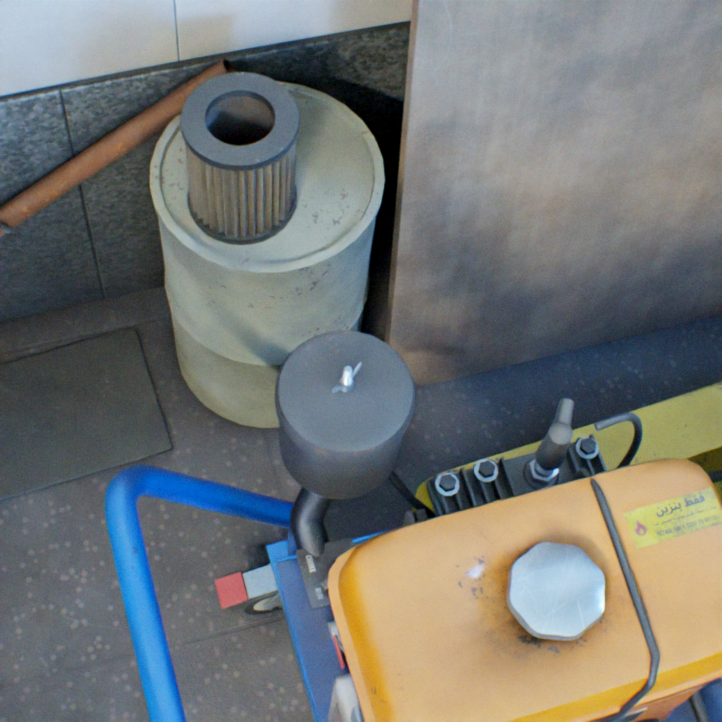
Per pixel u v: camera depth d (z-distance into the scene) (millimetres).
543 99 1148
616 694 815
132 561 884
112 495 911
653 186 1313
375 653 813
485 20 1043
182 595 1345
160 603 1338
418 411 1483
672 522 871
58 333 1490
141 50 1173
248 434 1448
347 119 1236
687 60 1164
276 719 1287
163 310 1519
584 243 1359
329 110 1245
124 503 906
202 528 1386
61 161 1266
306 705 1297
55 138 1232
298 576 1174
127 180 1328
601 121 1199
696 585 849
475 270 1336
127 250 1442
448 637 816
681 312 1550
